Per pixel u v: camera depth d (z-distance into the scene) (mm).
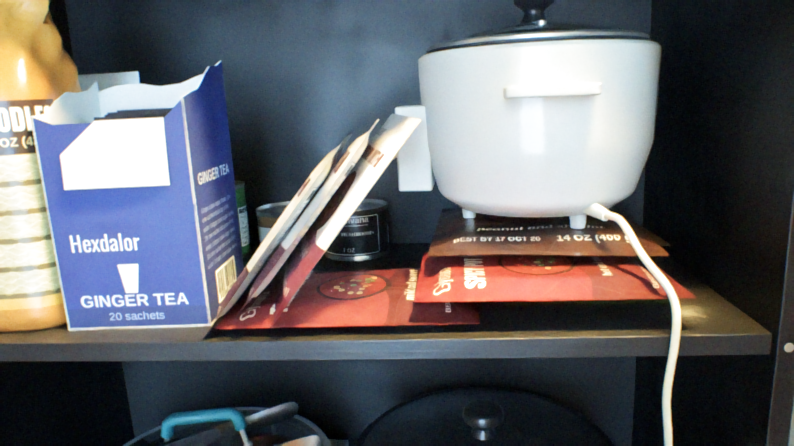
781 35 380
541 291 426
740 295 447
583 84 410
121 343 439
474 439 554
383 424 617
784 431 410
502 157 452
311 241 450
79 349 443
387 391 745
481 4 635
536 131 437
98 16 667
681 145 554
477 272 456
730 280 463
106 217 445
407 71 656
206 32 662
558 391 729
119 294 459
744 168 436
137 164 432
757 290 422
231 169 532
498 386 733
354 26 649
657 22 606
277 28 656
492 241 482
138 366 764
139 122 428
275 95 672
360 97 666
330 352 428
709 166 495
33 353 446
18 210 443
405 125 440
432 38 646
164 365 760
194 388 765
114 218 445
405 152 522
